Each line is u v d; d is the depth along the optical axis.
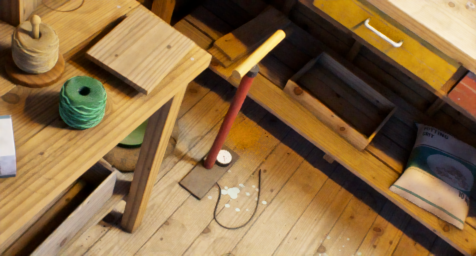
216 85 2.355
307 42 2.399
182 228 1.927
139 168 1.576
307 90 2.221
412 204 2.045
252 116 2.306
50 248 1.449
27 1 1.125
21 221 0.927
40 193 0.948
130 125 1.083
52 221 1.580
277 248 1.991
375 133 2.101
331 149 2.088
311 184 2.190
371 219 2.174
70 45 1.152
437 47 1.513
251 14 2.404
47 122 1.032
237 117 2.281
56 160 0.992
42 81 1.063
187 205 1.984
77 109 0.991
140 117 1.103
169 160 2.070
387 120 2.262
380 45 1.623
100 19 1.217
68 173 0.984
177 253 1.869
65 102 0.993
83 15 1.210
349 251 2.062
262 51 1.598
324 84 2.269
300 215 2.094
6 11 1.116
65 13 1.198
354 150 2.118
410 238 2.175
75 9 1.212
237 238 1.964
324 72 2.310
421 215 2.027
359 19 1.611
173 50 1.175
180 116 2.202
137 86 1.099
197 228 1.943
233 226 1.987
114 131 1.061
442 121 2.447
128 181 1.729
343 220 2.134
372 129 2.198
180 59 1.176
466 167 2.097
